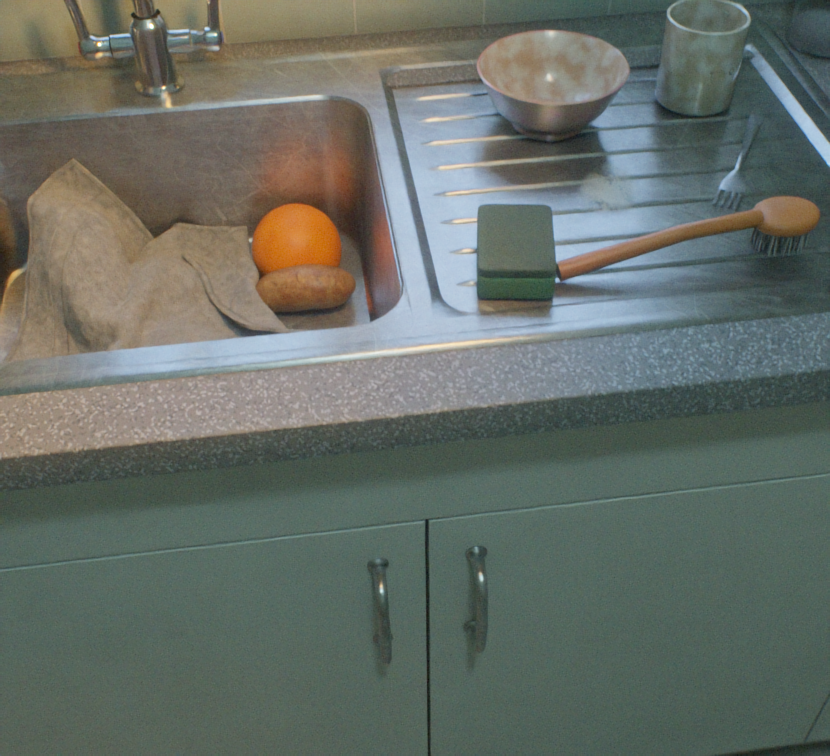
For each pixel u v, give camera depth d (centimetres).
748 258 91.3
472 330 84.3
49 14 115.2
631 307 86.0
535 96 109.6
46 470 77.2
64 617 97.1
